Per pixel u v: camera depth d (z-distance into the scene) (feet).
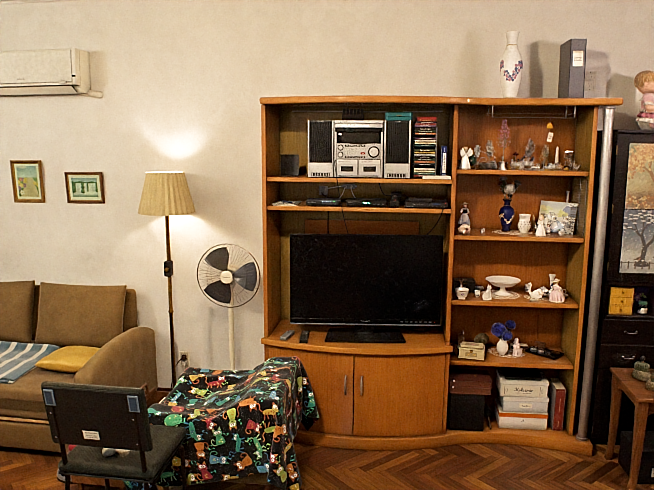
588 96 12.021
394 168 11.392
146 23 12.889
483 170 11.365
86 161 13.580
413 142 11.528
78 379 11.034
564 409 12.311
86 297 13.241
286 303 13.421
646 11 11.611
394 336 12.142
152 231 13.657
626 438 10.966
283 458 9.394
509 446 12.018
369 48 12.404
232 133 13.056
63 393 7.889
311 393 11.418
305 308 12.170
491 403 13.217
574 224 11.363
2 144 13.772
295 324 13.067
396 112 11.236
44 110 13.505
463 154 11.461
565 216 11.939
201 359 14.029
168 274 12.909
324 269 12.021
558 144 12.141
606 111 10.681
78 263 14.021
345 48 12.464
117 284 13.983
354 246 11.921
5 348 13.122
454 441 12.073
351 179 11.524
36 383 11.434
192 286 13.756
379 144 11.336
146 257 13.780
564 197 12.299
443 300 12.824
